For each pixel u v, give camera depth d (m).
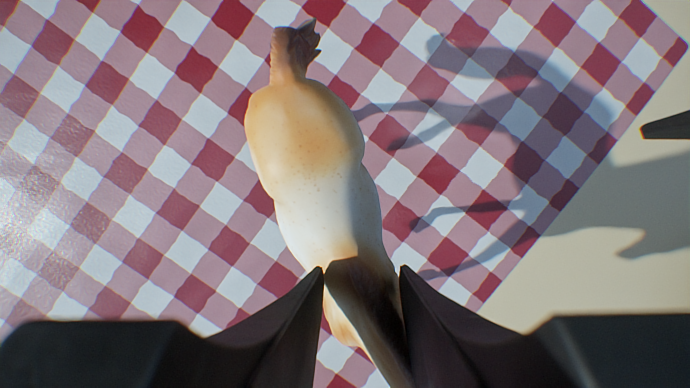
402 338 0.138
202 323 0.312
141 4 0.286
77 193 0.298
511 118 0.306
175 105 0.294
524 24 0.299
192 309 0.310
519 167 0.310
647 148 0.313
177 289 0.308
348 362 0.320
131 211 0.301
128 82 0.291
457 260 0.315
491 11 0.297
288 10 0.291
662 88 0.309
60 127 0.292
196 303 0.310
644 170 0.315
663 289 0.326
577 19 0.300
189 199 0.302
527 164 0.310
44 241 0.300
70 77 0.289
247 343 0.068
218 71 0.293
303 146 0.145
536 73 0.303
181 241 0.305
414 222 0.311
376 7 0.293
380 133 0.303
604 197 0.316
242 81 0.295
